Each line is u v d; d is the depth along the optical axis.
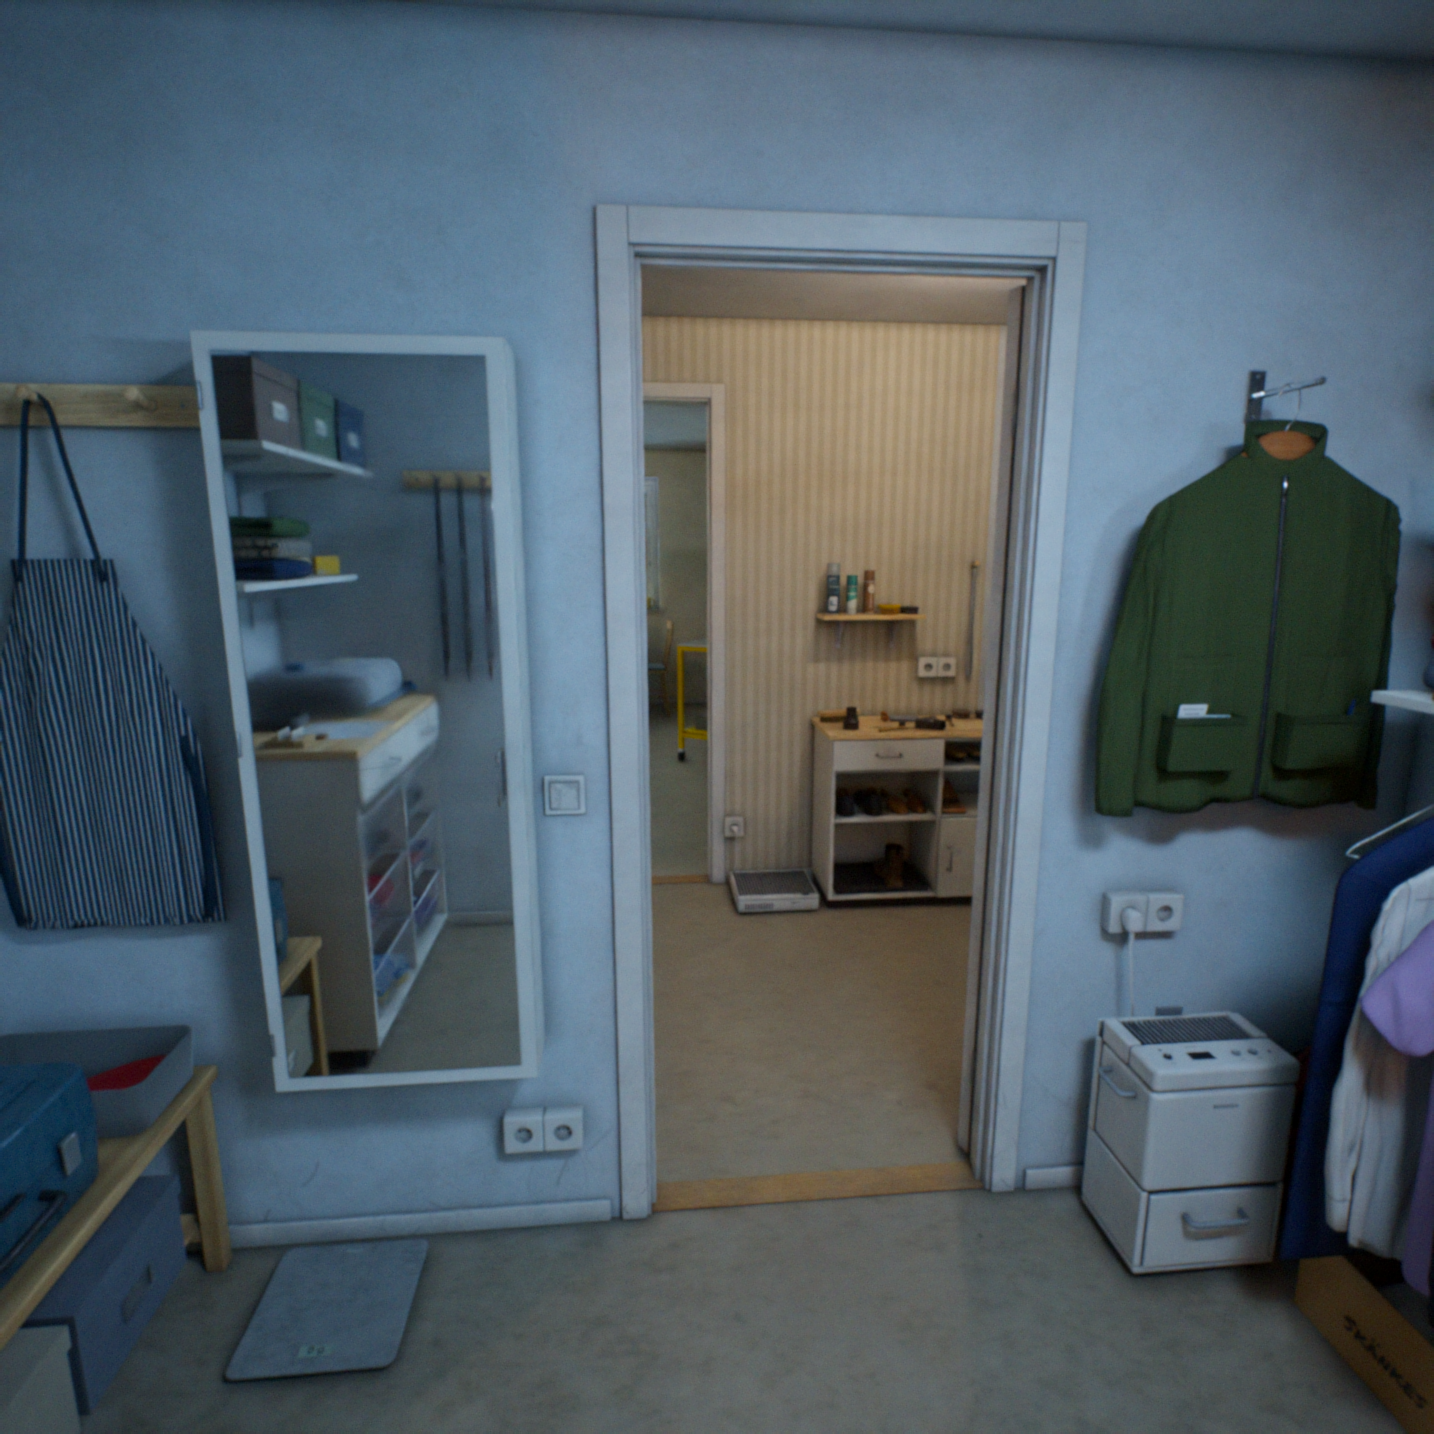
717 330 3.507
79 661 1.587
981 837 2.032
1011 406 1.833
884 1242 1.909
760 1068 2.549
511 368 1.546
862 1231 1.940
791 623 3.772
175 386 1.545
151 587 1.622
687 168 1.571
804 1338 1.677
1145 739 1.765
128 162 1.484
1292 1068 1.730
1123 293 1.689
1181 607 1.698
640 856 1.819
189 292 1.532
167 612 1.633
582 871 1.813
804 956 3.250
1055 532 1.757
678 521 8.219
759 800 3.916
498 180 1.545
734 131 1.566
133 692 1.607
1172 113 1.633
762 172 1.584
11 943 1.726
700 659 8.498
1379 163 1.688
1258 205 1.681
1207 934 1.988
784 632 3.777
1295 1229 1.595
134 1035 1.746
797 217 1.594
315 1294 1.748
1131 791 1.770
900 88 1.579
